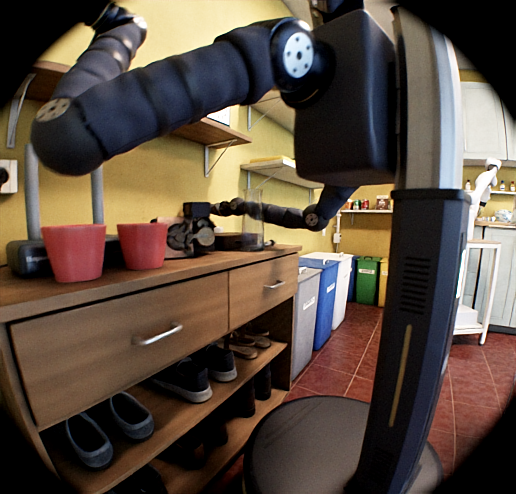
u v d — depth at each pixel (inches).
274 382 47.70
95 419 25.46
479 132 74.50
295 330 51.21
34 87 20.07
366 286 102.30
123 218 33.72
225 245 34.54
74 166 10.94
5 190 20.89
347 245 117.62
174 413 27.48
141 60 32.49
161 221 25.68
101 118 10.48
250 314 30.94
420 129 14.95
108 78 12.97
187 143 41.45
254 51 12.32
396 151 17.89
